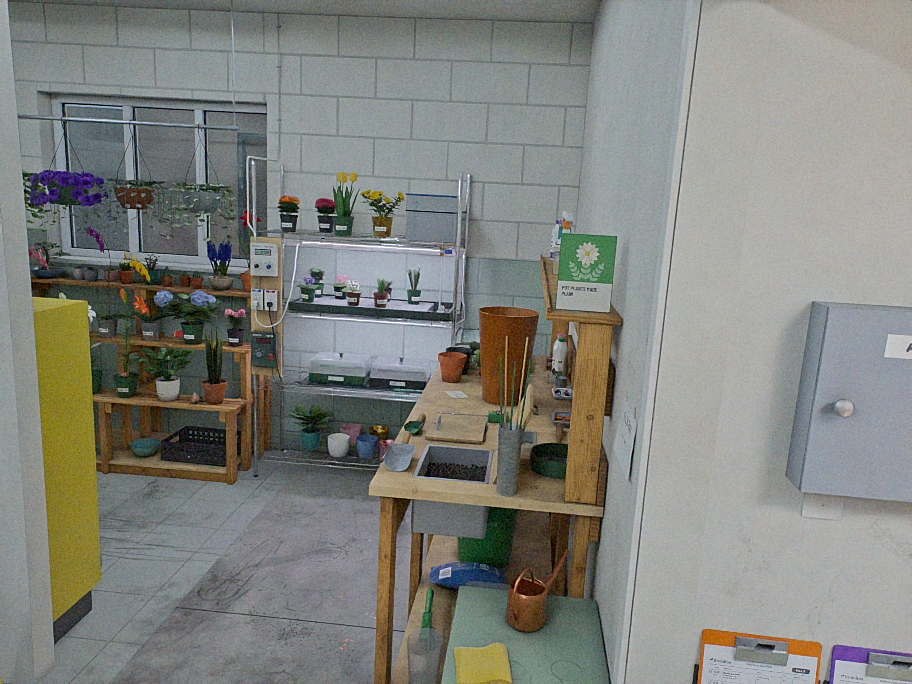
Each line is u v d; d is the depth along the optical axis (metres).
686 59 1.230
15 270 2.177
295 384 4.568
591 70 3.833
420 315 3.920
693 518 1.388
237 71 4.216
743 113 1.235
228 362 4.586
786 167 1.245
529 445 2.426
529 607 1.798
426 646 2.434
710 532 1.391
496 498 1.995
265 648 2.662
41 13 4.271
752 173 1.253
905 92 1.203
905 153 1.221
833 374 1.230
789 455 1.336
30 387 2.280
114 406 4.086
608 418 2.029
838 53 1.202
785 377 1.316
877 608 1.385
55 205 4.597
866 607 1.387
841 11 1.189
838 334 1.216
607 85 2.828
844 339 1.216
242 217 4.321
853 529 1.359
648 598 1.431
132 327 4.609
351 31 4.102
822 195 1.248
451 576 2.727
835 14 1.191
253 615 2.859
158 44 4.234
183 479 4.117
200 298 4.082
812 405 1.252
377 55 4.112
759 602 1.408
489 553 2.909
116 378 4.049
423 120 4.157
